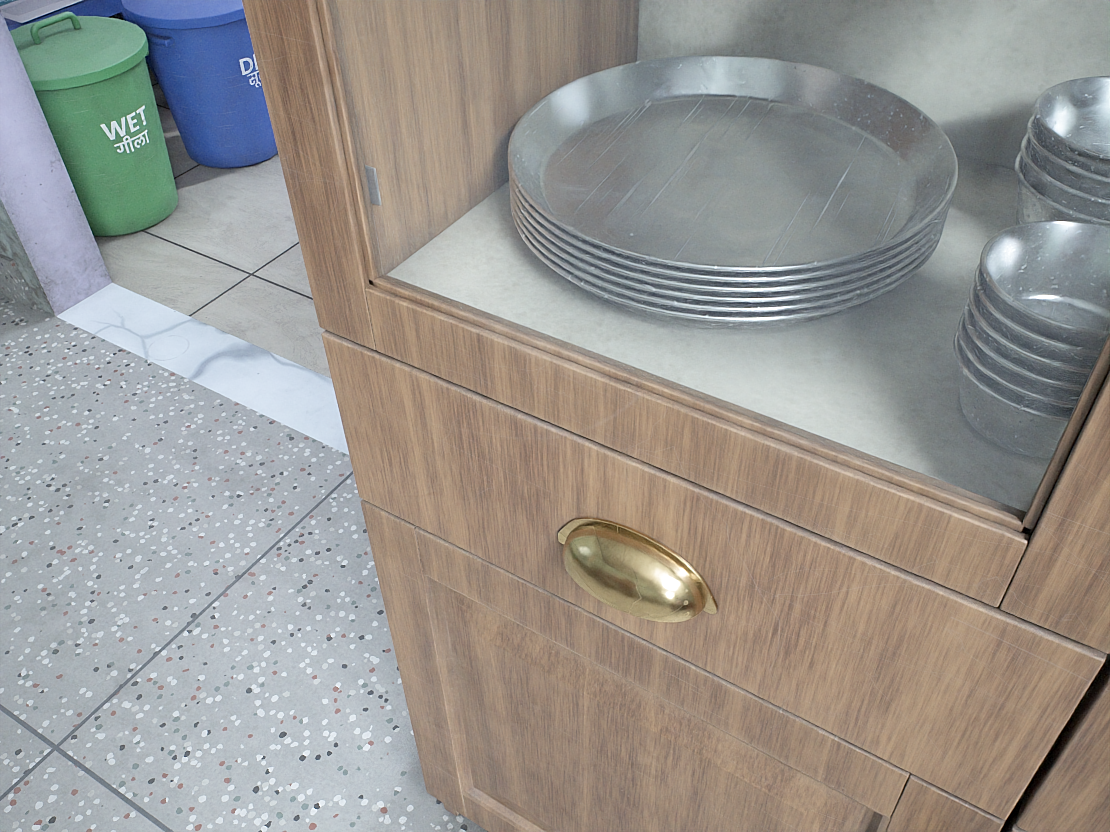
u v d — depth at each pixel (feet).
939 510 1.376
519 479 1.890
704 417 1.522
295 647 3.983
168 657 3.962
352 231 1.716
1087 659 1.392
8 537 4.450
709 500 1.625
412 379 1.885
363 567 4.278
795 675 1.783
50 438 4.924
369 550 4.348
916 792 1.794
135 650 3.991
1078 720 1.495
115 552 4.371
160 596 4.187
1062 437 1.220
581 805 2.655
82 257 5.691
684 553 1.747
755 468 1.523
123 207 6.167
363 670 3.896
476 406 1.824
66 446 4.879
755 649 1.802
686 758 2.190
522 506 1.940
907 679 1.623
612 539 1.797
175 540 4.415
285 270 5.986
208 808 3.498
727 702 1.959
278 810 3.485
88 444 4.887
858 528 1.480
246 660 3.943
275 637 4.020
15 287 5.674
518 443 1.822
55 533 4.461
